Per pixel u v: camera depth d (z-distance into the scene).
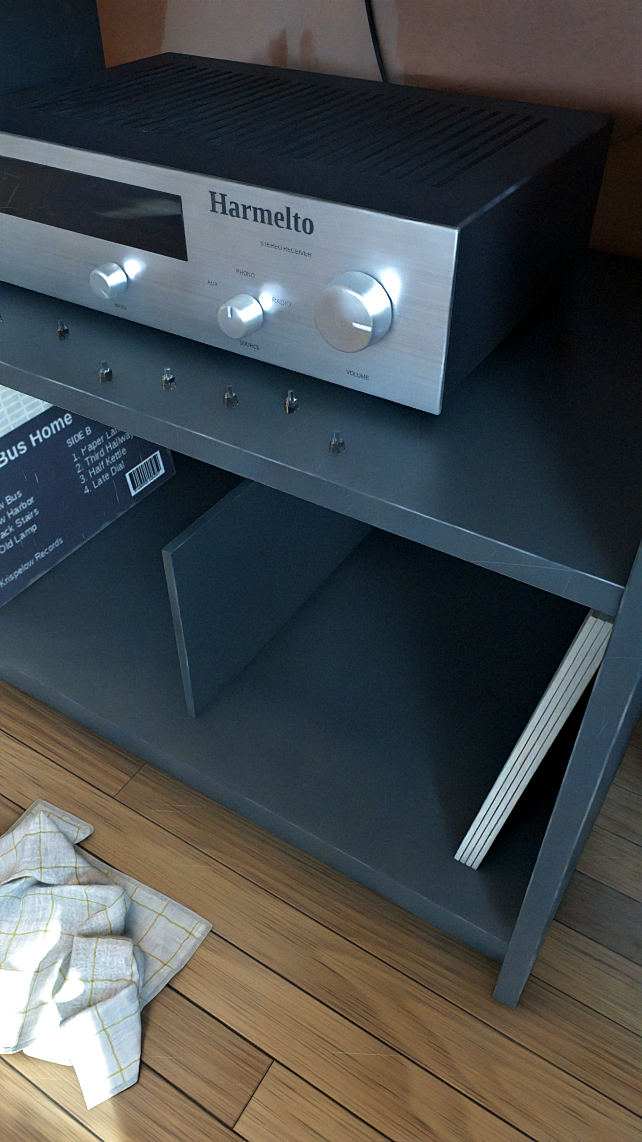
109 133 0.562
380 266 0.461
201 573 0.728
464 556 0.447
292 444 0.496
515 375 0.559
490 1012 0.702
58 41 0.825
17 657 0.876
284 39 0.798
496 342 0.554
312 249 0.478
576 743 0.478
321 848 0.728
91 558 0.994
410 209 0.453
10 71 0.793
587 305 0.641
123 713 0.821
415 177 0.494
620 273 0.687
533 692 0.843
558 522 0.442
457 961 0.733
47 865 0.763
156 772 0.877
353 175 0.497
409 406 0.505
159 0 0.843
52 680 0.852
